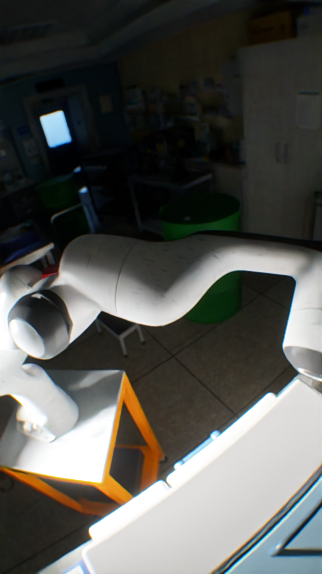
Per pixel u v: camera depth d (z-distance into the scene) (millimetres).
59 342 389
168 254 344
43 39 2967
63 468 723
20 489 1469
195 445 1570
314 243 337
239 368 1940
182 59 3102
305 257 338
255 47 1843
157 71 3570
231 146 3301
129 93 4377
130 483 1169
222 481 321
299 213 2422
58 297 385
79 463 731
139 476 1238
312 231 2144
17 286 453
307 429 349
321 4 1385
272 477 312
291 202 2436
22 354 651
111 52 3424
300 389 399
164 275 333
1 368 583
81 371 1001
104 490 749
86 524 1287
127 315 361
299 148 2078
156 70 3573
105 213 4238
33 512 1354
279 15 1613
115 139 4897
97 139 4697
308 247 338
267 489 302
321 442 331
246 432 367
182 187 2744
